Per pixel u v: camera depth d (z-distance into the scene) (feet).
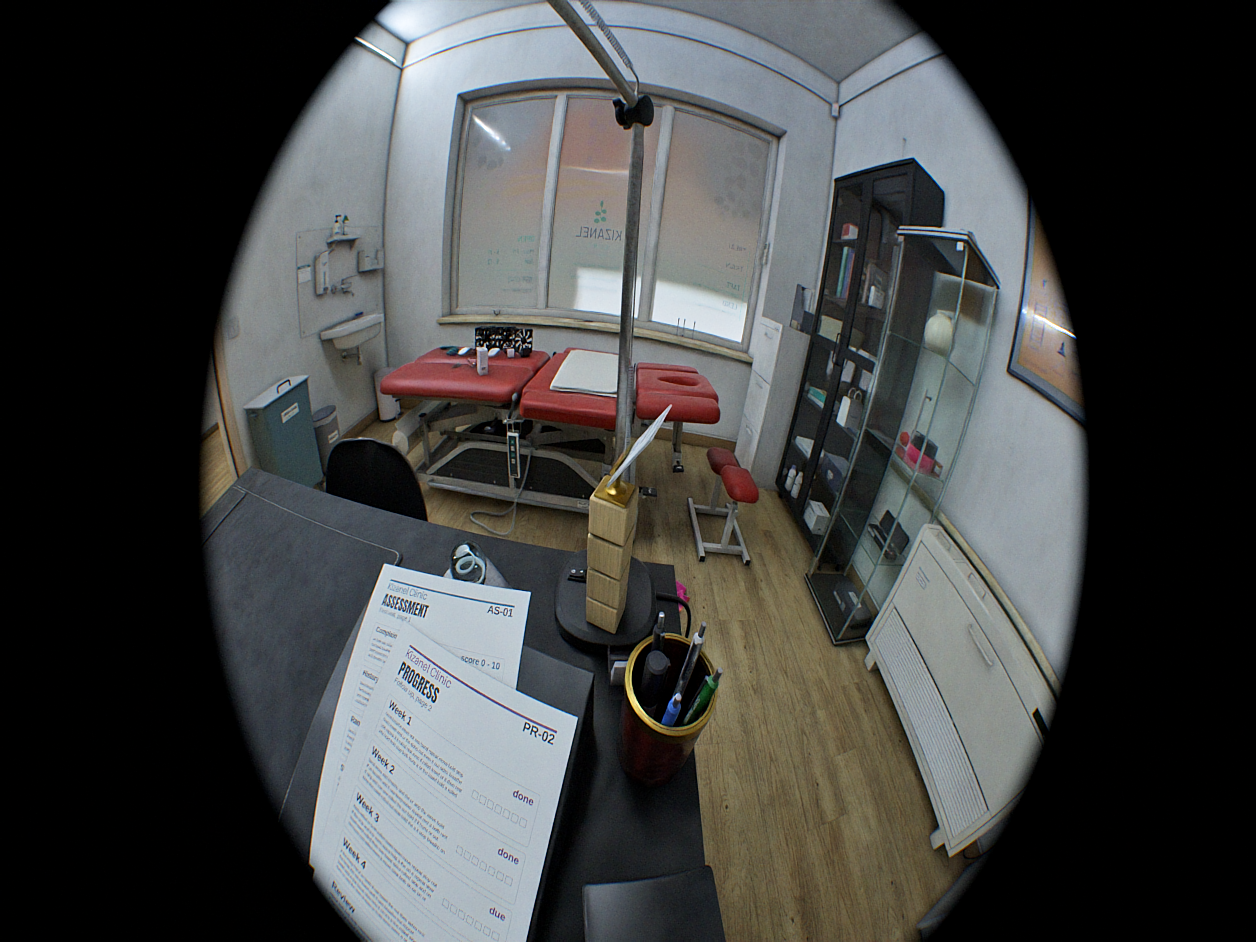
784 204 6.445
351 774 0.453
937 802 1.805
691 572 5.315
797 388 6.918
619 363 0.993
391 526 1.450
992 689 1.564
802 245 6.881
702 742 3.148
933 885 1.197
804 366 6.552
